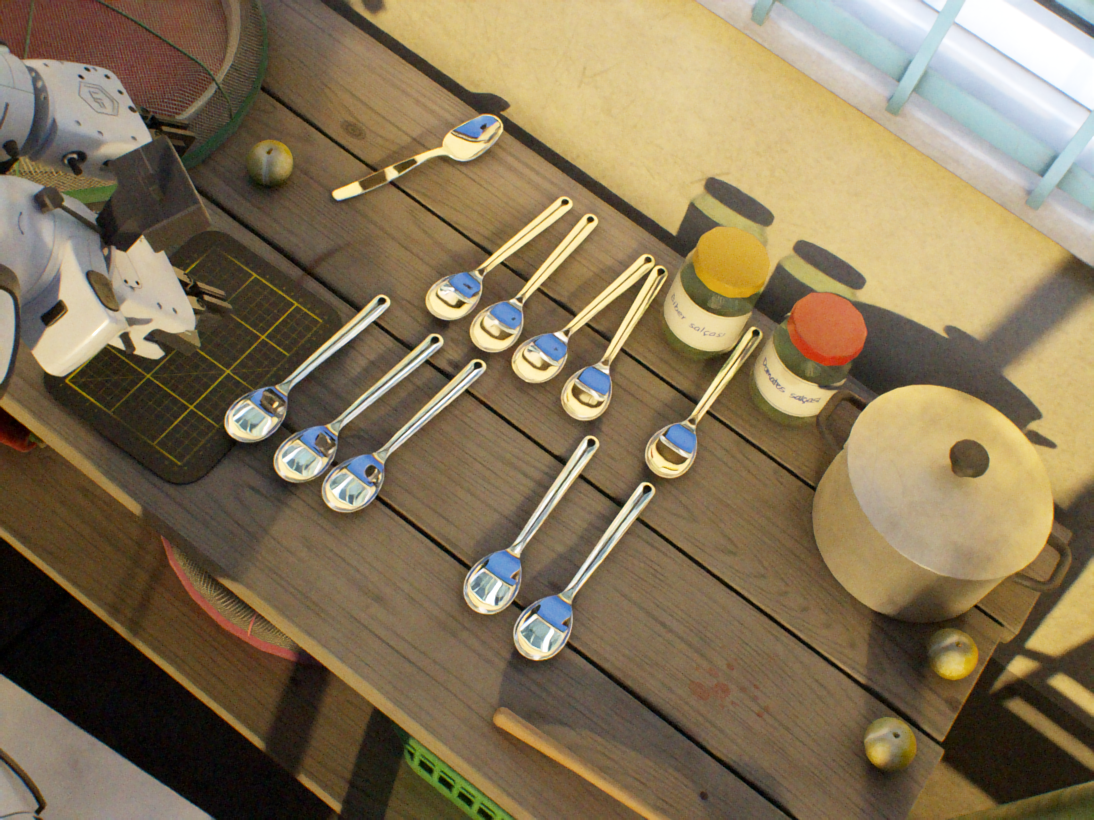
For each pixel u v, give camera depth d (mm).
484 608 1282
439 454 1359
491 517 1337
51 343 1007
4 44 1193
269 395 1339
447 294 1452
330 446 1329
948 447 1327
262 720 1659
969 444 1297
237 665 1685
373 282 1443
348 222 1474
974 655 1323
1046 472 1469
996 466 1329
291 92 1548
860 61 1250
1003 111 1230
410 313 1433
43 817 1307
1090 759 1726
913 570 1290
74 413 1299
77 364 1016
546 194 1549
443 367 1409
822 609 1360
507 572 1306
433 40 1593
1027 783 1832
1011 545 1294
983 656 1370
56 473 1760
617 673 1283
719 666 1308
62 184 1425
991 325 1388
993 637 1383
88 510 1745
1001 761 1835
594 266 1513
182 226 1039
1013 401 1434
